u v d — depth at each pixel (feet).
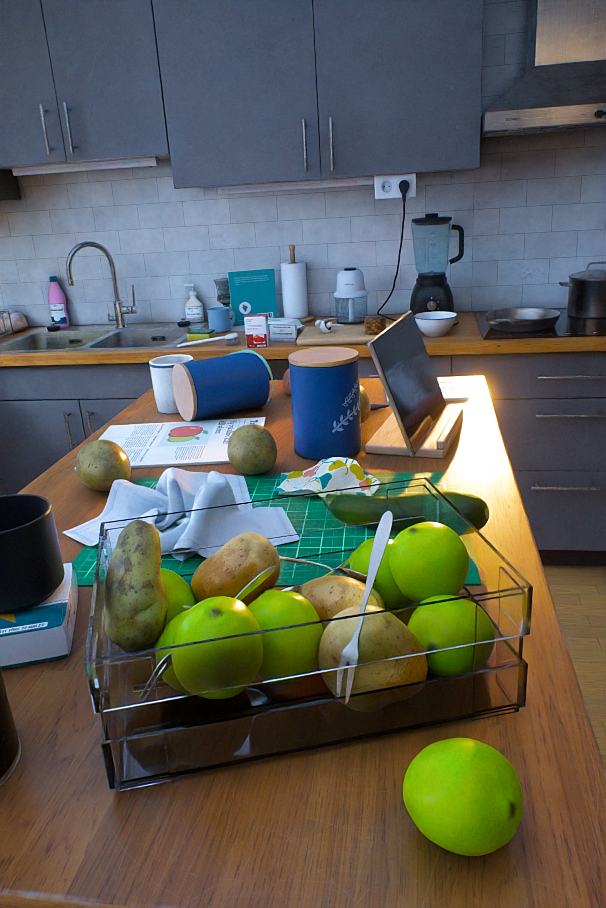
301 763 1.709
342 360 3.391
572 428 8.317
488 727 1.781
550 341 7.889
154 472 3.551
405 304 9.960
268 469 3.364
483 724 1.791
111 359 8.769
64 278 10.592
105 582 1.920
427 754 1.452
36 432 9.433
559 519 8.736
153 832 1.551
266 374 4.298
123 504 3.025
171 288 10.395
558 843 1.463
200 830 1.548
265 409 4.433
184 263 10.236
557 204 9.218
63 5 8.256
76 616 2.371
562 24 7.831
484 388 4.563
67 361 8.869
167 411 4.463
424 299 9.185
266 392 4.327
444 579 1.938
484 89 8.887
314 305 10.161
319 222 9.751
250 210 9.836
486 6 8.577
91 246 9.751
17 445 9.547
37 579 2.168
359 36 7.905
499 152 9.109
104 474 3.211
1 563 2.095
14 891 1.441
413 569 1.941
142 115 8.547
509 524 2.792
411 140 8.192
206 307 10.414
